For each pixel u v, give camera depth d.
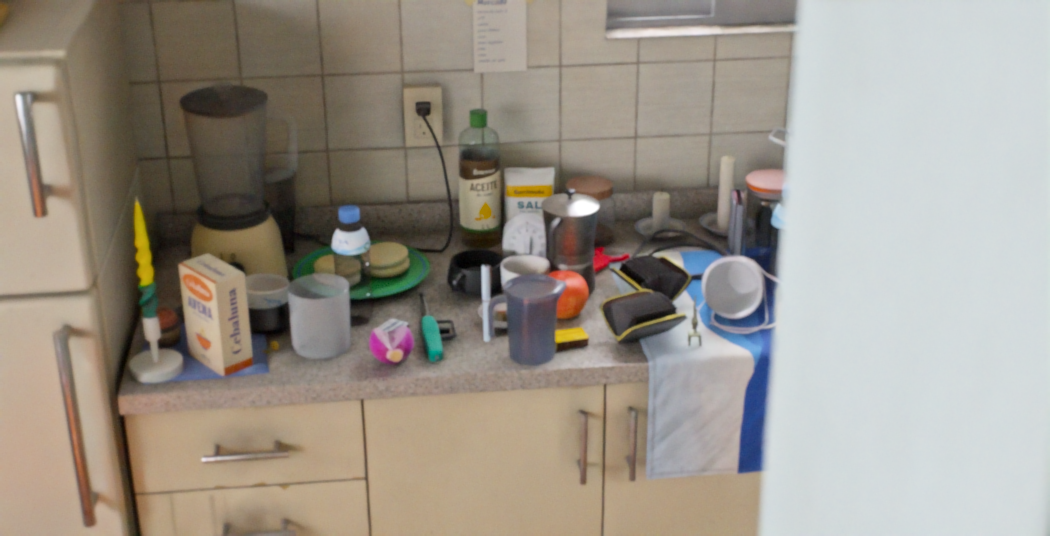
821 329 0.576
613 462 2.451
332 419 2.351
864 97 0.512
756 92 2.818
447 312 2.519
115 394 2.321
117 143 2.457
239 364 2.321
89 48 2.252
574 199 2.531
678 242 2.788
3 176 2.080
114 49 2.478
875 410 0.518
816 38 0.562
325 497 2.412
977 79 0.417
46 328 2.187
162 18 2.620
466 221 2.742
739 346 2.396
